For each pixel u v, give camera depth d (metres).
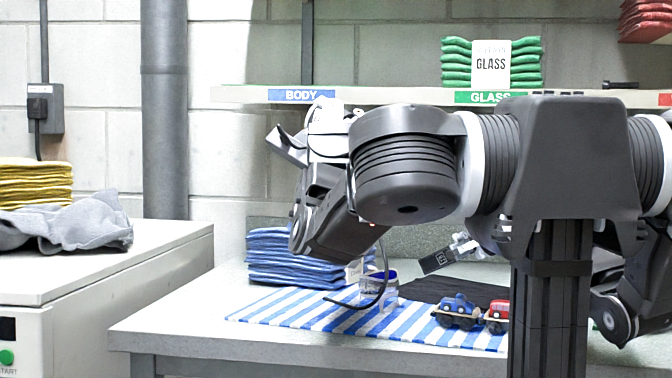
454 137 0.756
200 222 1.670
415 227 1.707
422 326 1.162
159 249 1.403
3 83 1.880
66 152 1.870
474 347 1.065
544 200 0.711
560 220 0.742
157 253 1.396
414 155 0.695
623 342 0.911
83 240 1.283
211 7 1.764
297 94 1.440
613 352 1.066
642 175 0.728
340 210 0.808
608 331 0.918
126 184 1.849
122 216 1.383
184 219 1.756
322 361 1.085
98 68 1.831
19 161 1.646
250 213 1.800
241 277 1.500
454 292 1.386
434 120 0.712
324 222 0.845
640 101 1.331
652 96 1.327
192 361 1.158
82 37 1.830
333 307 1.265
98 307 1.188
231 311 1.249
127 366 1.293
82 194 1.878
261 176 1.785
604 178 0.717
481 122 0.725
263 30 1.748
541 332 0.762
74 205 1.298
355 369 1.077
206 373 1.156
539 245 0.742
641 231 0.728
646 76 1.609
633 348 1.086
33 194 1.525
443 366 1.053
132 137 1.834
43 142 1.878
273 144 1.049
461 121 0.722
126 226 1.371
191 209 1.826
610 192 0.719
